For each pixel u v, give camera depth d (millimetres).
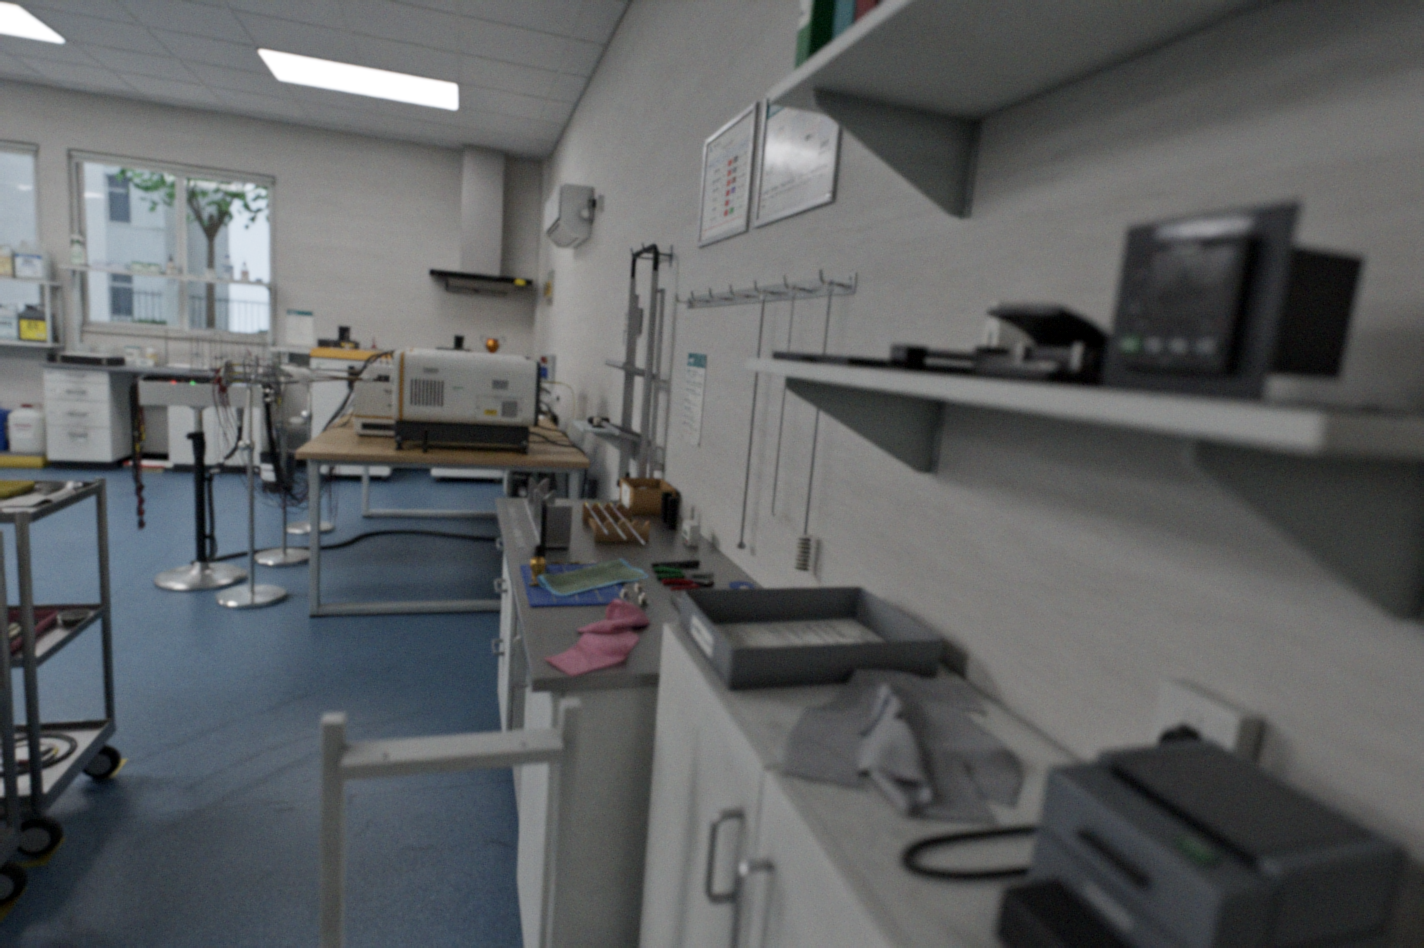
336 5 4076
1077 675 950
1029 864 719
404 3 3984
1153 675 847
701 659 1140
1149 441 861
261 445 6564
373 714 2737
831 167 1606
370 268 7063
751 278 2066
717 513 2274
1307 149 709
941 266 1246
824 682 1077
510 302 7486
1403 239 634
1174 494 829
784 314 1847
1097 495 929
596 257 4491
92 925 1712
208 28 4580
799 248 1776
